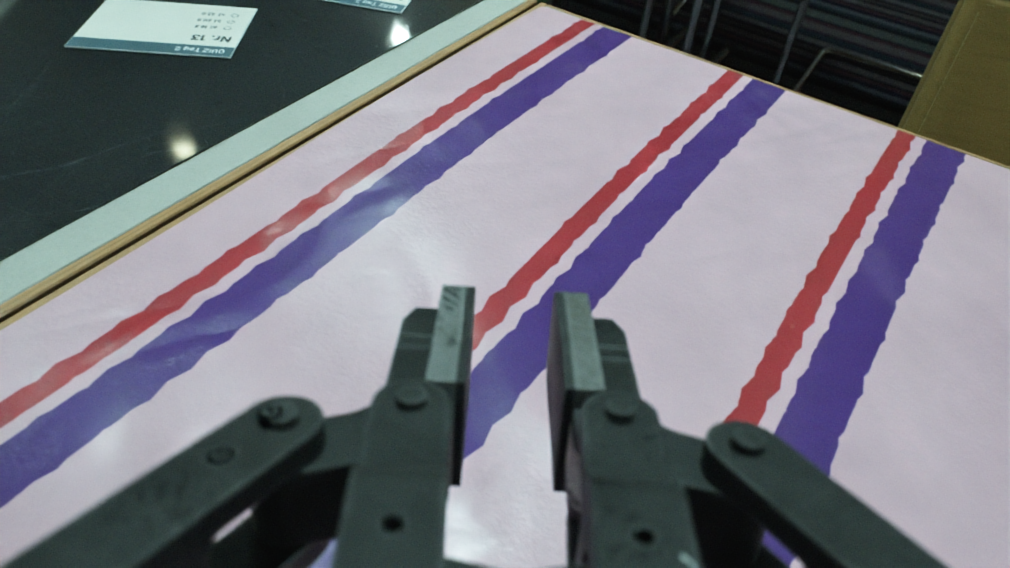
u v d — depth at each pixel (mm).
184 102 457
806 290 379
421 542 85
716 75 535
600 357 141
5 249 355
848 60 2220
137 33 510
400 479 94
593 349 135
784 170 455
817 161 465
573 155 449
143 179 401
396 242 381
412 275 365
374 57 515
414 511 89
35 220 371
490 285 364
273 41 520
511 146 451
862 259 400
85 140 422
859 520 100
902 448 313
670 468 114
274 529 112
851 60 2214
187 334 328
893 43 2337
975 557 280
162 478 98
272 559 112
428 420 113
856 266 395
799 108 510
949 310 376
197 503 95
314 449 109
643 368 334
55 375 307
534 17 581
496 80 507
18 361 311
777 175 450
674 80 525
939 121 686
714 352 344
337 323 339
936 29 2438
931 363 349
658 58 547
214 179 408
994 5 629
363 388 314
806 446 310
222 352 322
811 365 342
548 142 457
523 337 341
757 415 320
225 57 497
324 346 329
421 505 90
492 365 328
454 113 473
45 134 423
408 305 350
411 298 354
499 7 591
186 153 420
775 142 477
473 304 147
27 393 300
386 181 417
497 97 491
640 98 504
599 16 2318
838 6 2513
